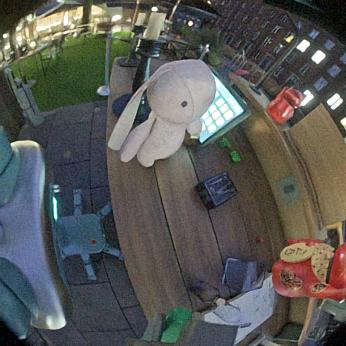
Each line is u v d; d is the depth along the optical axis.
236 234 0.327
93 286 0.763
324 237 0.230
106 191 1.136
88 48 2.188
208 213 0.329
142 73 0.257
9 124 0.629
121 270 0.914
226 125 0.301
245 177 0.420
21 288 0.062
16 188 0.142
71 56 1.840
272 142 0.418
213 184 0.309
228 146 0.432
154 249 0.254
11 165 0.128
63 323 0.084
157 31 0.158
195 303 0.223
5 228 0.102
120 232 0.246
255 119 0.466
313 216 0.224
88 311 0.618
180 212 0.303
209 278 0.259
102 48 2.321
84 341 0.373
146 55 0.204
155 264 0.241
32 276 0.100
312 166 0.261
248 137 0.523
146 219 0.273
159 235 0.269
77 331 0.425
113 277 0.864
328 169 0.210
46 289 0.105
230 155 0.434
